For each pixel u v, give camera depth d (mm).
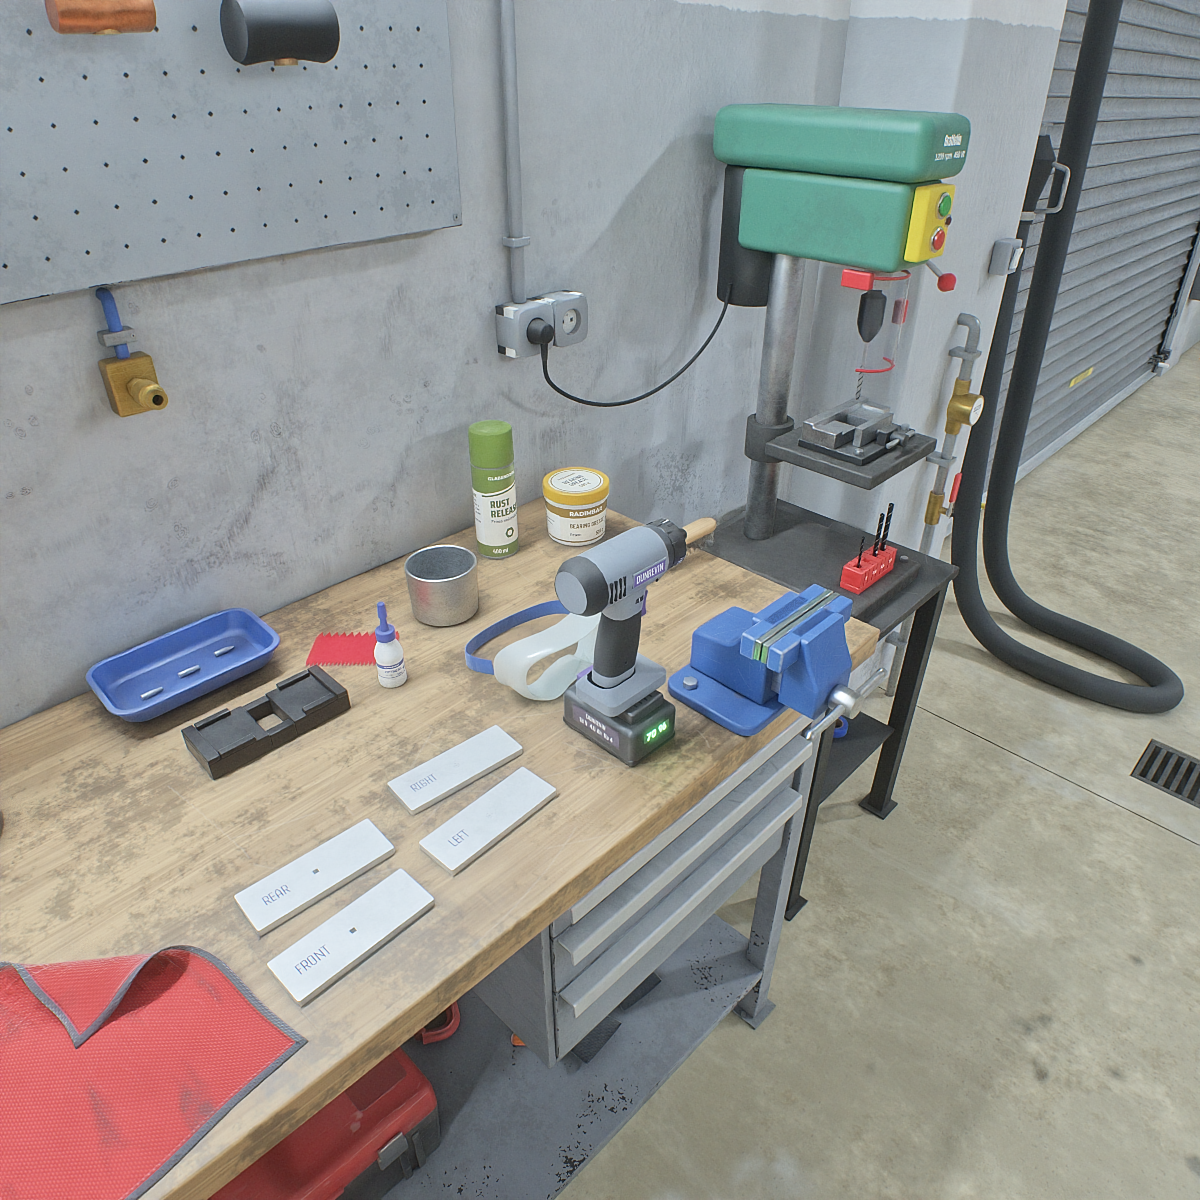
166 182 829
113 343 871
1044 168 1937
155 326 915
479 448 1184
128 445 943
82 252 800
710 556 1283
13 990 671
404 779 878
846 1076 1496
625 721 895
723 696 982
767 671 942
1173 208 3944
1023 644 2499
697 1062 1522
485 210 1161
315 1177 1056
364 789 877
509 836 824
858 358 1830
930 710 2353
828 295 1822
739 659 960
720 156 1370
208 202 865
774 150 1296
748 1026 1580
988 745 2231
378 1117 1121
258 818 842
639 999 1457
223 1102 604
